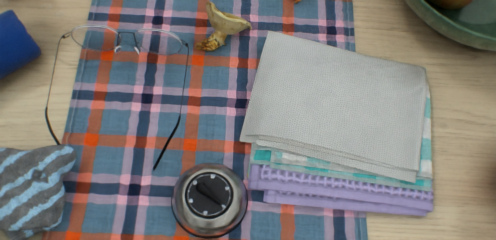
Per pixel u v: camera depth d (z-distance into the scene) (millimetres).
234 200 457
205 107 518
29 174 442
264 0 577
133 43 544
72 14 556
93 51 537
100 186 479
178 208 456
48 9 557
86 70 527
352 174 480
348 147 483
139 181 483
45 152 443
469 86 548
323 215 480
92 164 487
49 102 512
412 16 582
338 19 572
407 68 533
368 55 557
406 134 493
